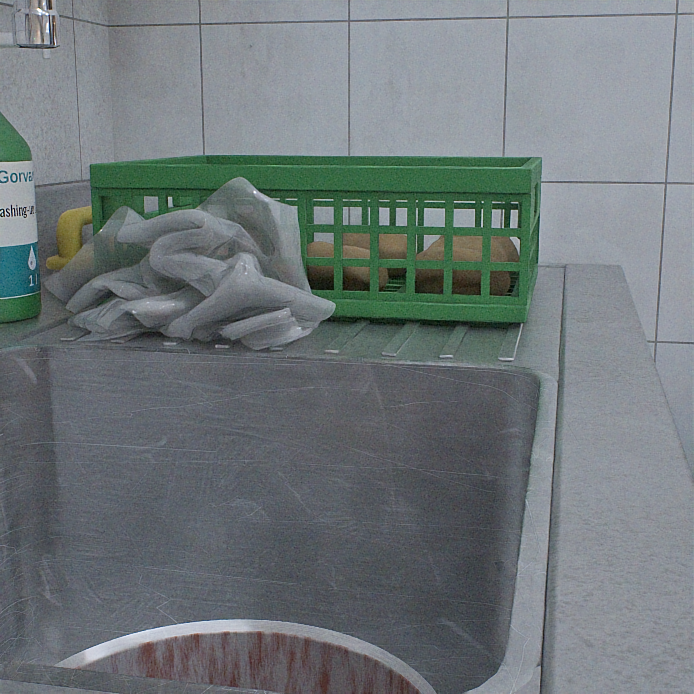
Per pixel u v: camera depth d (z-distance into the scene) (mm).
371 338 865
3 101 1139
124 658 633
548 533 447
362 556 803
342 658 636
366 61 1322
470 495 775
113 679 328
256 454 804
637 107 1266
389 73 1319
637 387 688
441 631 802
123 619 860
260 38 1344
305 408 788
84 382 822
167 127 1395
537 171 1009
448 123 1317
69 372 823
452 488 777
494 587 784
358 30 1316
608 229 1303
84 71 1323
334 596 815
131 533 842
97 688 323
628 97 1266
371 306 917
